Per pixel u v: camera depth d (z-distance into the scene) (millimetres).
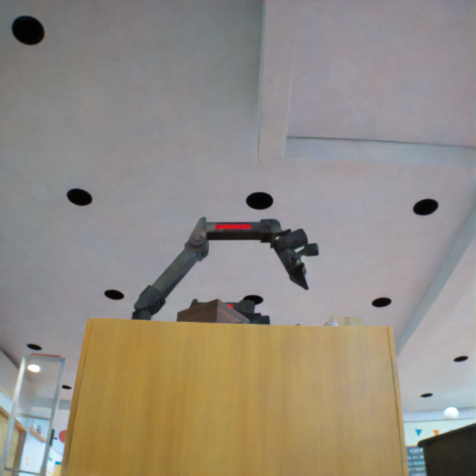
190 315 1763
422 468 7872
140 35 2914
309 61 2616
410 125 2930
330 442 1234
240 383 1337
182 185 3996
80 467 1189
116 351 1392
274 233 1680
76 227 4485
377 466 1190
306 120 2952
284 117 2717
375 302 5360
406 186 3893
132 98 3311
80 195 4124
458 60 2526
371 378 1340
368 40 2483
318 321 5745
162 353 1390
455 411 7698
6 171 3909
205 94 3272
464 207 4056
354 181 3880
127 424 1264
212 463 1204
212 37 2918
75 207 4257
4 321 6151
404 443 1224
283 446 1230
